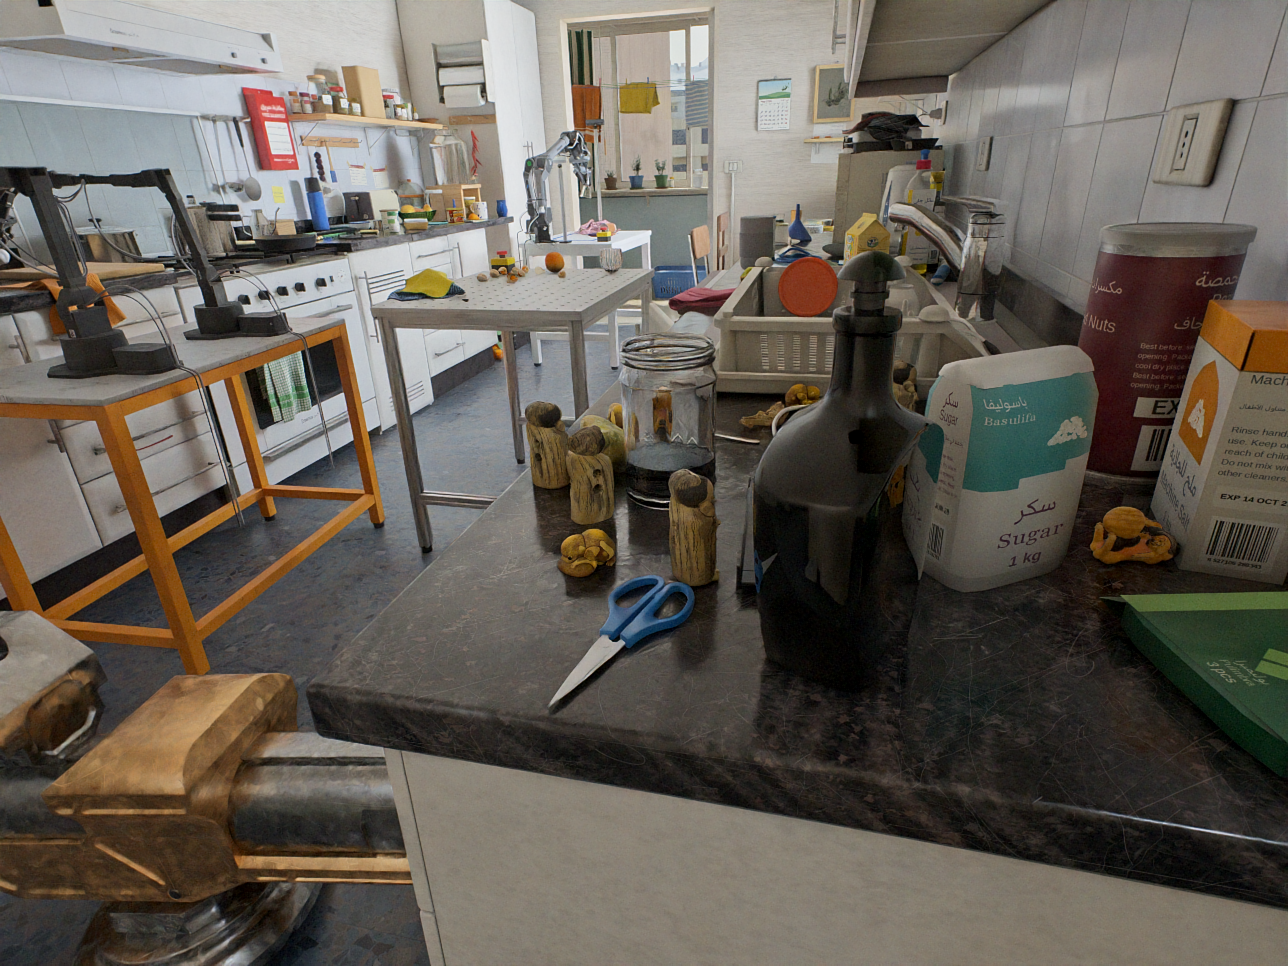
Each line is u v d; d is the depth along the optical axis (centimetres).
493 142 456.8
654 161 681.3
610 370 451.4
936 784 33.5
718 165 505.4
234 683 111.3
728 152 500.6
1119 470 62.7
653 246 718.9
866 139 232.4
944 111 247.3
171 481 238.7
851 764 34.6
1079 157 107.5
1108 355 60.7
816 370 87.5
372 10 418.4
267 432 277.1
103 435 155.6
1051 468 45.5
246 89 332.0
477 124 454.8
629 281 240.0
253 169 339.7
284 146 348.8
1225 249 54.9
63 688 111.1
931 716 37.4
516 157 479.5
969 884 37.0
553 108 516.7
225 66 271.9
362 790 100.5
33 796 108.1
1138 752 34.9
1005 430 43.4
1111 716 37.1
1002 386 43.3
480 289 233.4
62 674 110.4
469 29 434.2
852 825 35.4
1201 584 48.0
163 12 244.5
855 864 38.4
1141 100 87.1
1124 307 58.8
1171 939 35.3
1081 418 45.2
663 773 37.1
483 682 40.9
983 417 43.3
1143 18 88.7
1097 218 98.1
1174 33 80.0
